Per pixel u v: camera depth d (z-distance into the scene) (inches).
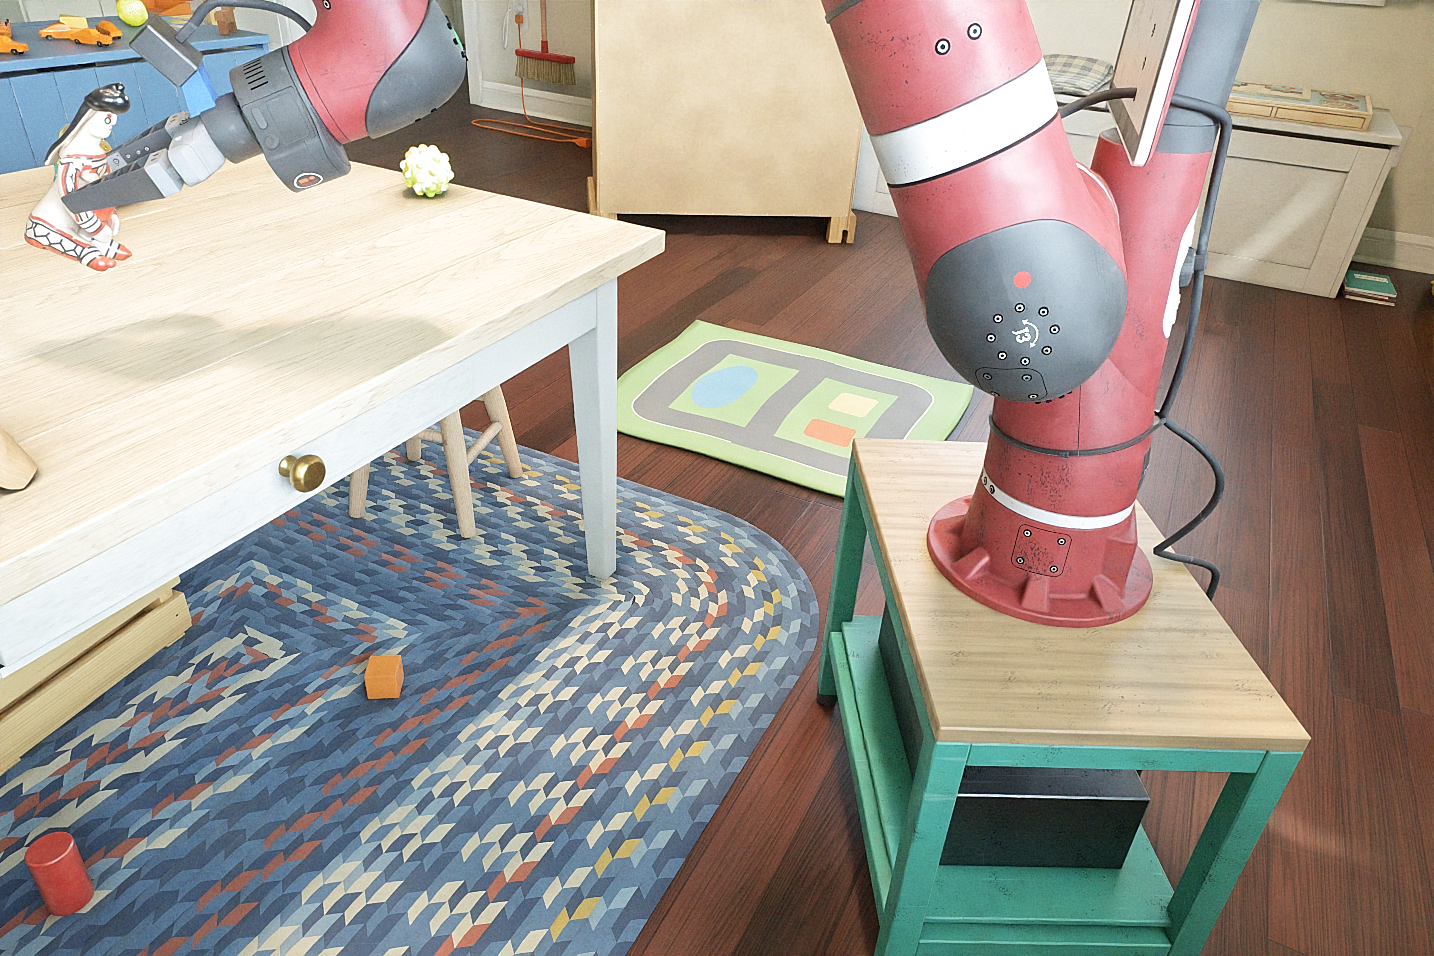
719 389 82.84
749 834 44.66
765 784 47.17
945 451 43.90
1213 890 33.81
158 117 96.51
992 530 34.95
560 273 43.94
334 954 38.63
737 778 47.38
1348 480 76.36
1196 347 97.68
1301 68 119.37
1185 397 87.56
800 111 110.67
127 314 37.23
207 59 99.40
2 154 85.31
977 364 24.65
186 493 28.43
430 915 40.20
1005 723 29.66
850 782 47.61
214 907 40.03
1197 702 31.00
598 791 45.98
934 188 22.26
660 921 40.73
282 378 33.59
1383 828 47.44
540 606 57.20
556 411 78.20
